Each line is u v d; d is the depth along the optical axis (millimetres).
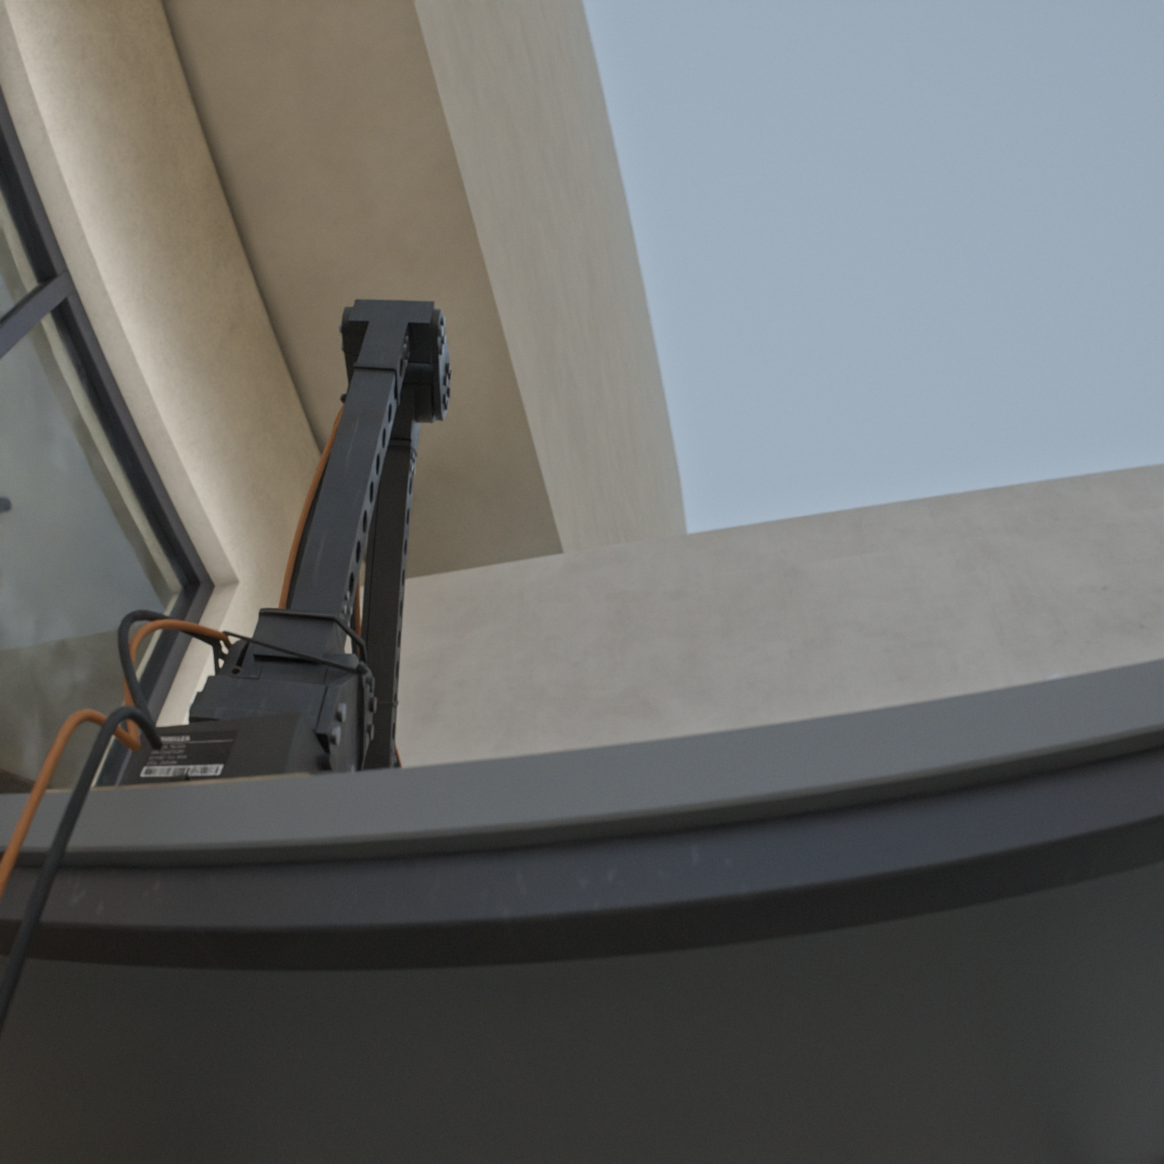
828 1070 458
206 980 409
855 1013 414
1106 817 281
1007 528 2338
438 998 404
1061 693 313
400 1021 422
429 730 2240
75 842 349
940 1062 461
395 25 2128
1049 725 304
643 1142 530
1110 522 2263
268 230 2487
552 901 306
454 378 2788
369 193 2427
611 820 318
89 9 1685
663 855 312
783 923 304
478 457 2957
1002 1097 510
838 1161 572
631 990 395
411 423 841
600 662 2296
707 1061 445
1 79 1479
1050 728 303
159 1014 441
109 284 1809
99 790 370
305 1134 549
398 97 2256
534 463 2968
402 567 851
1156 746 296
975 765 301
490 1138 530
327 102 2257
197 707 464
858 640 2163
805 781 311
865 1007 410
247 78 2201
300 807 345
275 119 2281
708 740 334
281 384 2687
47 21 1528
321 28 2124
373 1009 415
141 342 1932
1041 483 2447
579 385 4422
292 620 575
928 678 2025
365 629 841
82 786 319
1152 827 277
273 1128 547
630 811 317
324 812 341
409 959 323
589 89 11372
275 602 2475
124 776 437
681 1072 454
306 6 2082
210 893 332
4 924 335
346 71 2204
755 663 2182
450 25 2529
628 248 14646
